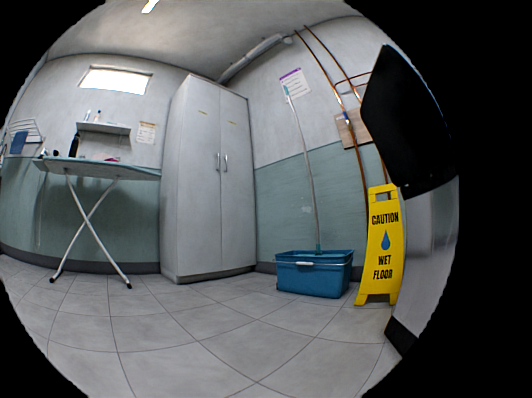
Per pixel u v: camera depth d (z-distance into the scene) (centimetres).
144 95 167.5
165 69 186.2
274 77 161.7
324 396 12.6
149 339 46.7
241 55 182.5
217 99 167.9
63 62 81.4
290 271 100.8
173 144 152.2
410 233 27.9
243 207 168.0
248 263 163.1
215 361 38.1
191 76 151.4
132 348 37.9
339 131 107.4
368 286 56.4
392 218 55.9
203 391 23.2
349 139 101.0
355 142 93.8
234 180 165.8
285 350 40.7
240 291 111.5
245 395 21.4
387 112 25.6
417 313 12.0
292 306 77.6
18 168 68.1
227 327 62.1
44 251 88.8
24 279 40.3
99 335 38.2
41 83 64.6
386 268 51.5
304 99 133.2
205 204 144.2
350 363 21.6
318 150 125.2
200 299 96.5
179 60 185.9
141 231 155.2
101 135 137.1
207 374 31.1
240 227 162.7
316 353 34.2
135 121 160.5
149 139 169.3
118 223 142.7
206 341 50.5
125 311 66.2
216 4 88.9
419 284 17.4
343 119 103.2
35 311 23.5
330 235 113.8
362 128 90.8
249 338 52.1
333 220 113.0
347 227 103.2
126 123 154.2
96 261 123.4
